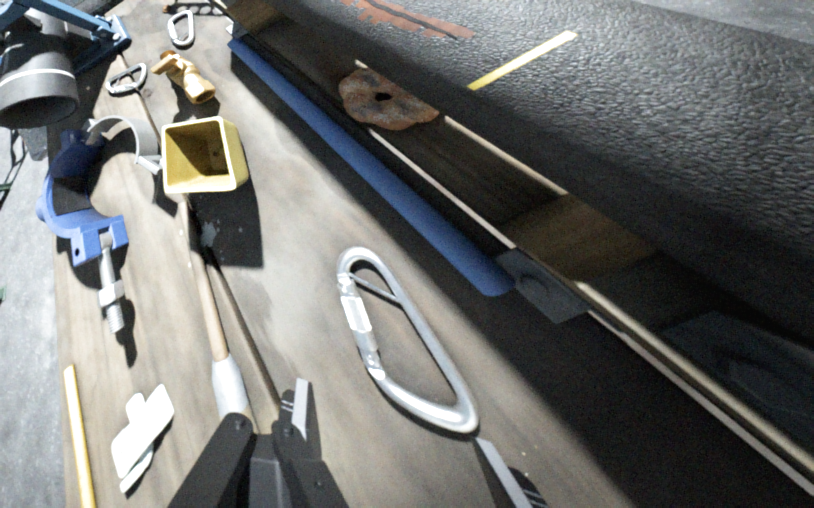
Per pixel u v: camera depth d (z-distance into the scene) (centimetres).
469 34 13.7
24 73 41.6
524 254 18.9
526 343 17.9
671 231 9.8
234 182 25.2
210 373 24.3
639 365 15.9
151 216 35.2
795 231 7.8
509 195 21.9
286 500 8.9
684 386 33.7
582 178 11.3
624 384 15.8
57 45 50.9
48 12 50.6
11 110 43.3
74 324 32.2
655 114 9.6
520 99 12.2
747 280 8.8
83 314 32.3
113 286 28.8
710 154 8.8
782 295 8.3
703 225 9.0
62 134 43.1
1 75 43.2
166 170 29.4
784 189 7.9
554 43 11.7
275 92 34.9
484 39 13.3
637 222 10.6
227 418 10.4
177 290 29.1
